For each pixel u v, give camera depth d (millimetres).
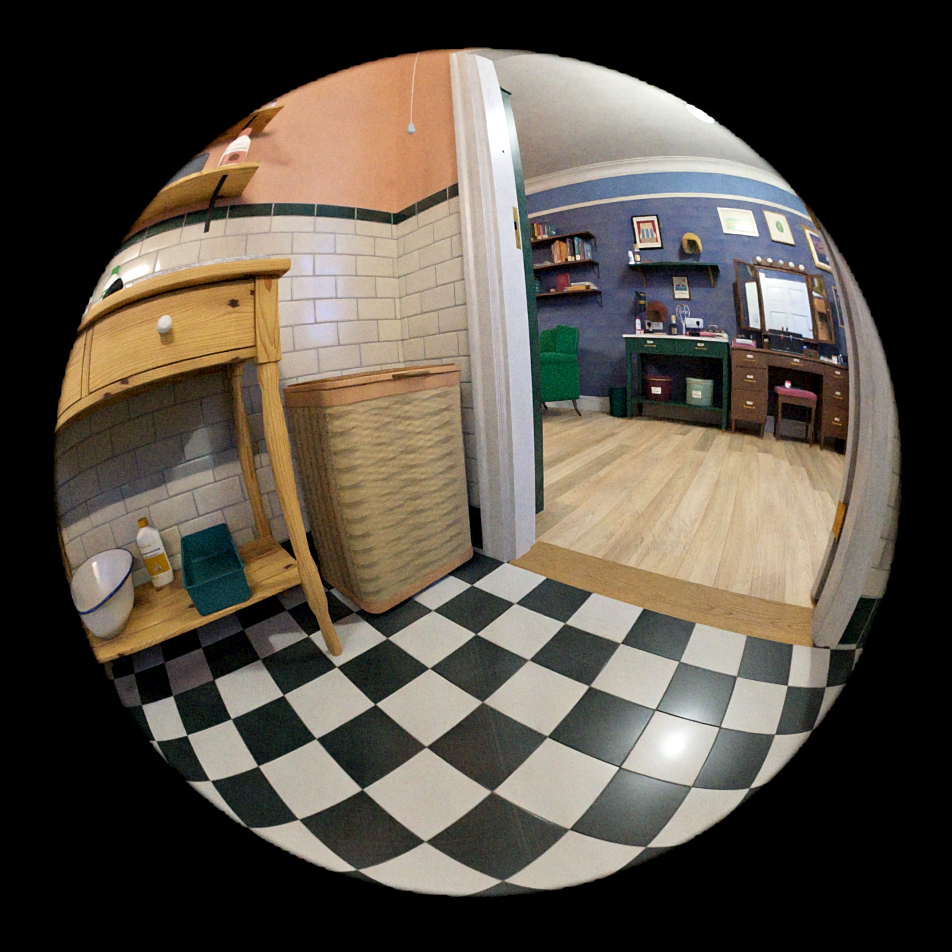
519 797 405
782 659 527
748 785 246
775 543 996
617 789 385
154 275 331
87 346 248
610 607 873
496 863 266
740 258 2308
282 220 786
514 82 1336
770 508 1256
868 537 388
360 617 901
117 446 567
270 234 775
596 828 313
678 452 2174
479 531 1211
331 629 732
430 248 1019
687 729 465
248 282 486
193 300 416
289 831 264
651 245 2875
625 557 1096
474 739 537
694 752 407
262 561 765
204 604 537
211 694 553
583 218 3235
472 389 1045
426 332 1131
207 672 618
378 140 913
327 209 879
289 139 663
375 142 908
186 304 408
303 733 519
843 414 1734
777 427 2266
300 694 621
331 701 614
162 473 693
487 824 354
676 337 2710
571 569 1064
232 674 636
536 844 302
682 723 484
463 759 493
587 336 3711
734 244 2286
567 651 744
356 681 678
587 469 1968
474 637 820
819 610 541
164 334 391
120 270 407
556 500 1593
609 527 1304
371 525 838
